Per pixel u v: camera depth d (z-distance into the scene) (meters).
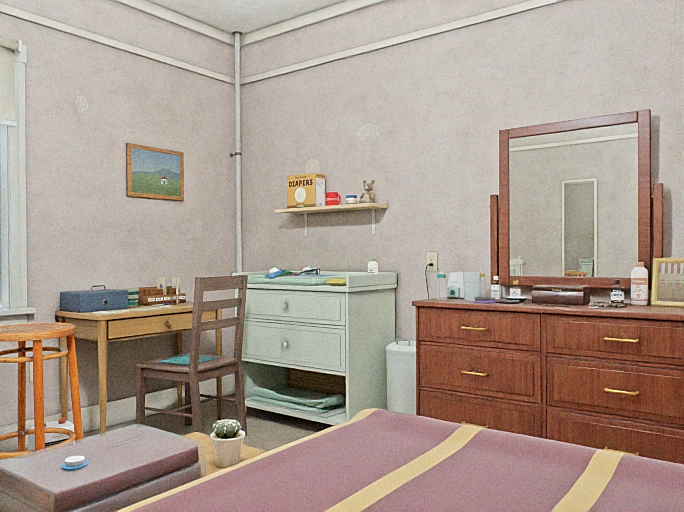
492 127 3.256
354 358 3.275
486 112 3.276
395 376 3.268
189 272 4.117
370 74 3.748
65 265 3.397
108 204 3.617
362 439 1.489
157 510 1.079
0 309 3.112
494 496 1.135
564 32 3.015
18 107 3.167
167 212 3.968
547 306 2.651
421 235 3.535
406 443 1.455
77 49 3.456
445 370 2.899
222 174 4.364
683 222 2.701
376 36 3.718
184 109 4.083
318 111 4.012
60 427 2.799
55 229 3.350
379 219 3.718
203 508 1.089
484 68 3.281
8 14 3.135
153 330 3.335
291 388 4.116
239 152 4.372
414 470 1.274
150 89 3.860
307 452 1.393
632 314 2.375
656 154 2.765
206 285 3.102
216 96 4.317
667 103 2.735
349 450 1.406
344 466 1.300
